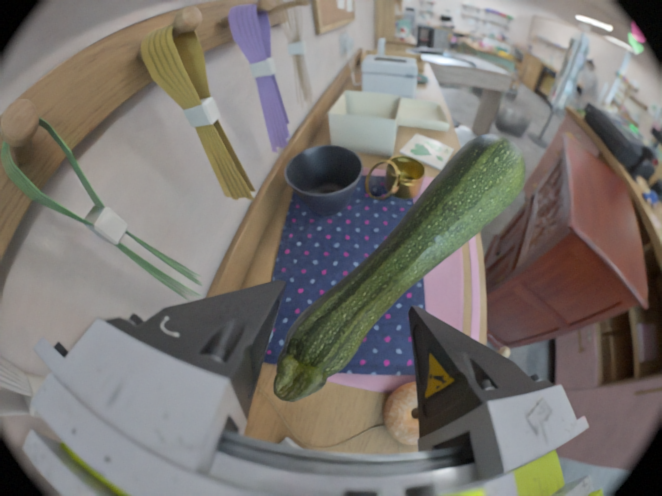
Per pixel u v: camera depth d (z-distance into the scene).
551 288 0.487
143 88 0.128
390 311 0.304
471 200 0.080
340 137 0.479
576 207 0.348
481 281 0.311
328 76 0.607
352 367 0.269
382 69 0.570
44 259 0.076
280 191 0.435
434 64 1.030
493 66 1.123
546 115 2.434
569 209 0.355
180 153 0.200
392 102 0.488
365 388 0.255
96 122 0.090
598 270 0.312
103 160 0.116
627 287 0.223
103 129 0.107
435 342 0.074
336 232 0.383
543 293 0.525
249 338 0.055
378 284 0.091
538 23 2.306
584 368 0.523
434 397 0.062
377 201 0.410
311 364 0.083
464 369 0.055
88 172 0.105
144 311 0.182
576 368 0.577
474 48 2.073
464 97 2.568
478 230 0.085
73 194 0.096
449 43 3.391
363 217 0.394
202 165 0.238
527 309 0.623
